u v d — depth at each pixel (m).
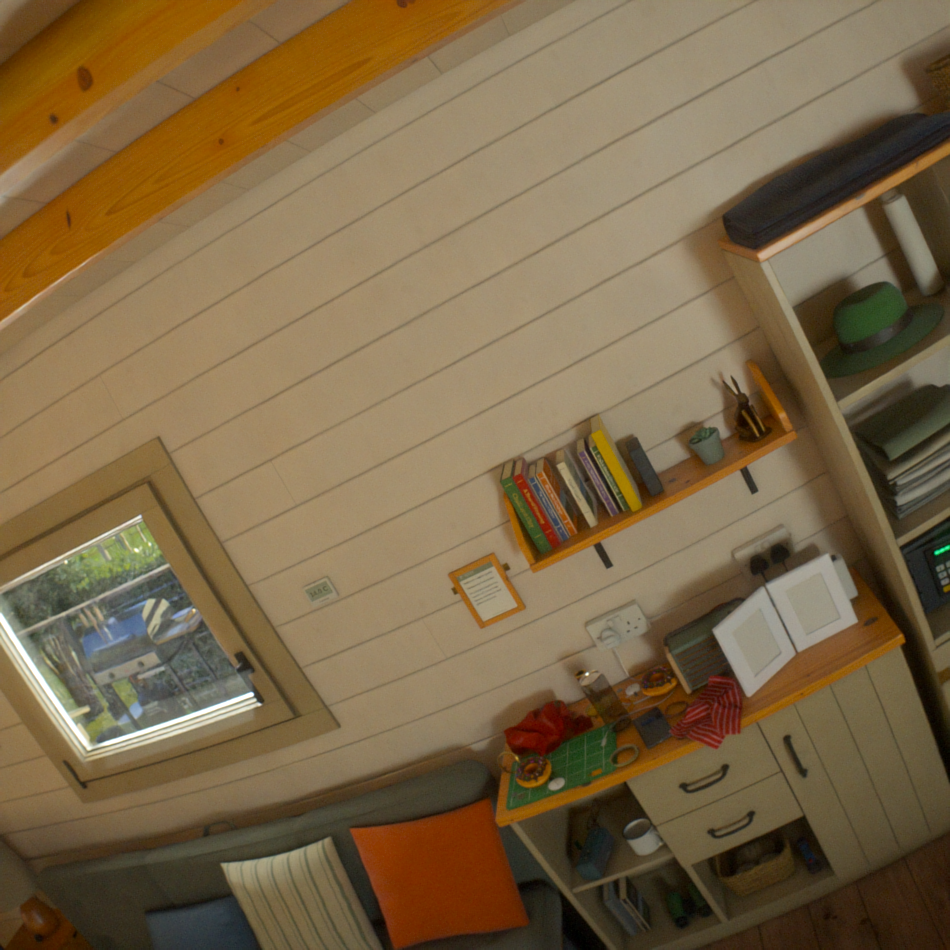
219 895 2.223
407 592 2.300
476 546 2.269
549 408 2.217
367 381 2.255
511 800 1.951
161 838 2.491
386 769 2.365
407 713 2.338
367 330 2.243
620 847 2.044
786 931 1.835
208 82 1.542
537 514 2.089
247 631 2.341
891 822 1.820
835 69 2.068
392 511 2.282
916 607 1.724
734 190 2.122
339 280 2.238
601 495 2.094
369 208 2.214
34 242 1.631
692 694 2.028
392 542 2.290
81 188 1.611
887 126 1.946
